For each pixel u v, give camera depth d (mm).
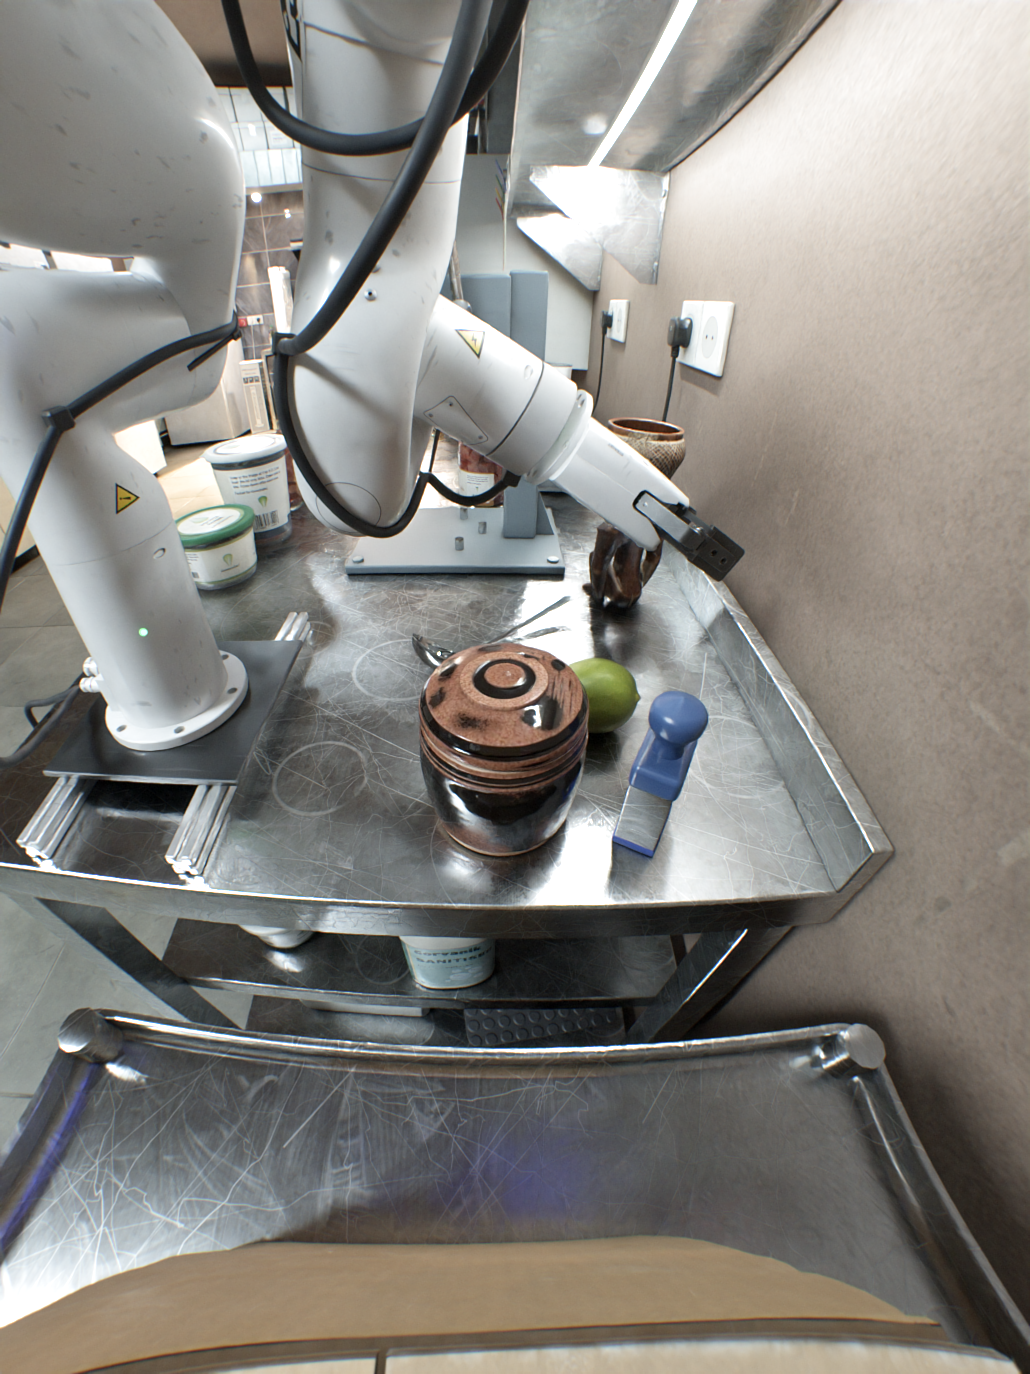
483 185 1087
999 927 219
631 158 675
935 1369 71
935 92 252
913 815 287
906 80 269
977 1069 223
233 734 388
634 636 542
